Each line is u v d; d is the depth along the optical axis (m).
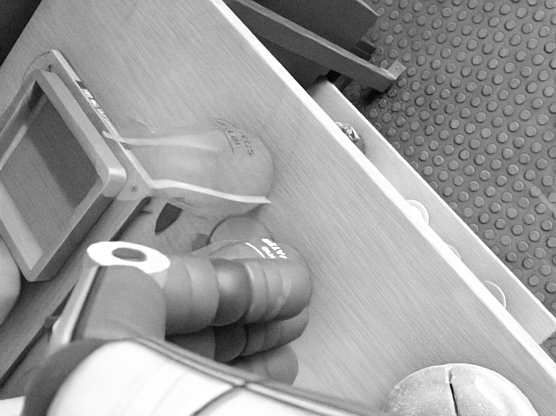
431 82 1.349
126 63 0.699
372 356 0.541
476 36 1.304
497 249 1.268
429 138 1.347
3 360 0.768
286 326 0.141
